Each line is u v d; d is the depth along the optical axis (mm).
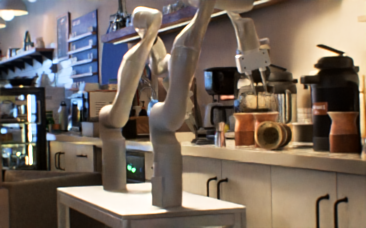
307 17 4010
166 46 5817
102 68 7317
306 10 4017
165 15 5134
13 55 10493
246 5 3018
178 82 2694
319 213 2550
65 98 8584
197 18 2725
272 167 2829
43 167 6192
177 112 2684
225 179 3173
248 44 3048
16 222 4010
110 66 7089
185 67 2704
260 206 2921
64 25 8491
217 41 5004
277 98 3891
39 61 9584
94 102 6324
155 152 2706
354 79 2781
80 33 7941
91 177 4498
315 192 2569
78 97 6452
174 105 2681
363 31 3575
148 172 4027
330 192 2488
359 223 2348
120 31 5996
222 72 4314
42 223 4154
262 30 4453
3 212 1656
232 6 2959
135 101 6486
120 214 2532
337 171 2407
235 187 3109
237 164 3088
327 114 2776
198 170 3440
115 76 6961
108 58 7138
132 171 4259
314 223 2579
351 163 2338
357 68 2852
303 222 2642
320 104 2792
